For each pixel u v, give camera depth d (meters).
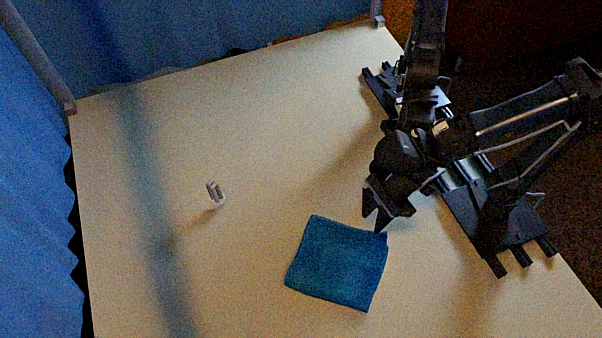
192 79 1.399
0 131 0.899
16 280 0.776
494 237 1.031
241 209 1.134
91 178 1.201
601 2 2.532
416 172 0.835
